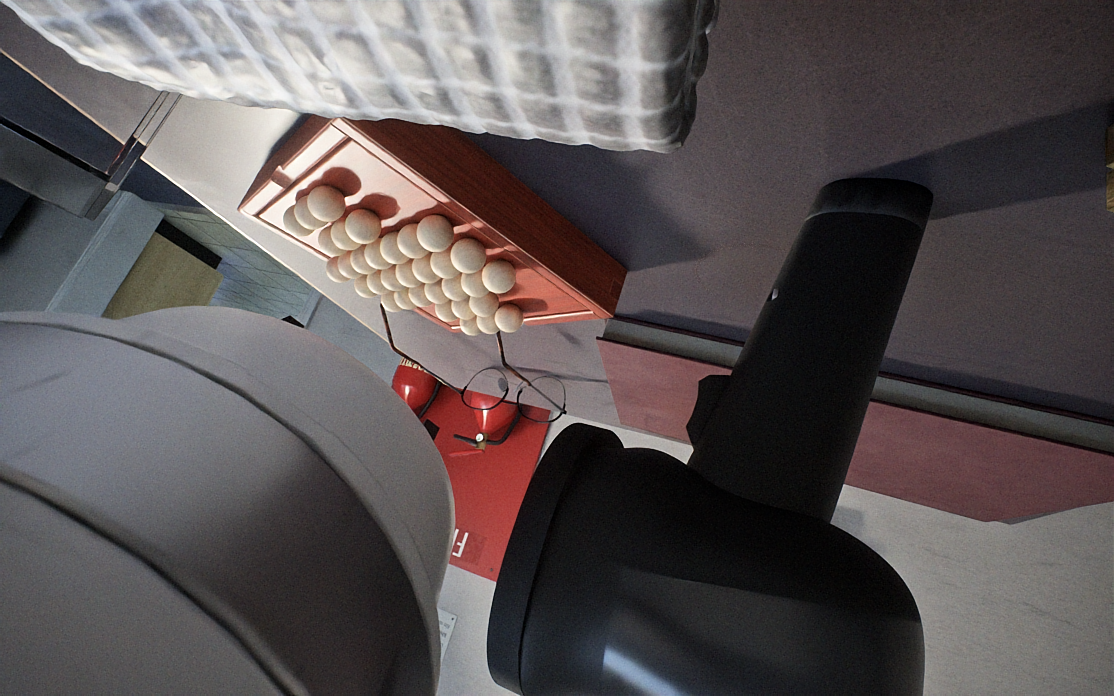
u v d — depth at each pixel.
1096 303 0.202
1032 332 0.230
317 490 0.050
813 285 0.171
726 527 0.138
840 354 0.160
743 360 0.173
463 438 1.838
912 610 0.128
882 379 0.306
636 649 0.130
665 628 0.129
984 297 0.219
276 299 4.515
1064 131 0.146
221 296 5.081
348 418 0.086
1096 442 0.275
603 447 0.168
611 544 0.137
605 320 0.357
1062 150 0.151
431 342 0.557
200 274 3.751
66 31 0.115
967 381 0.286
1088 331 0.218
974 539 1.433
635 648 0.130
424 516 0.089
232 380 0.054
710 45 0.156
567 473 0.145
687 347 0.335
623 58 0.084
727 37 0.152
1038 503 0.367
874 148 0.170
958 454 0.331
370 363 2.227
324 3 0.093
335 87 0.112
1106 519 1.373
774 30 0.146
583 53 0.086
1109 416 0.273
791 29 0.144
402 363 1.953
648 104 0.091
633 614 0.131
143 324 0.083
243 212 0.309
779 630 0.123
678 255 0.262
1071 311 0.211
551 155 0.223
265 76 0.121
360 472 0.058
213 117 0.280
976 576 1.401
